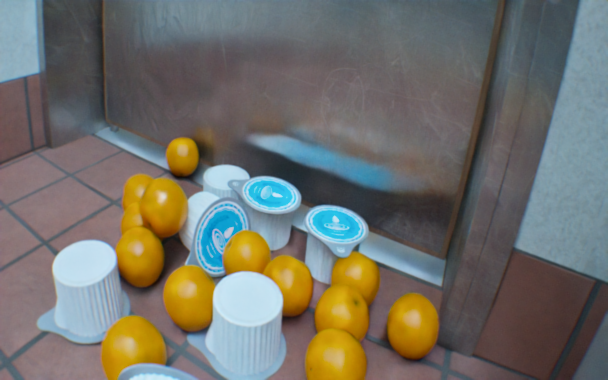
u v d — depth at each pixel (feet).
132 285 1.636
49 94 2.457
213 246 1.730
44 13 2.255
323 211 1.979
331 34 1.967
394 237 2.128
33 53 2.342
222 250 1.773
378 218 2.136
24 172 2.258
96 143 2.792
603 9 1.006
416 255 2.153
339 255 1.674
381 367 1.469
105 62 2.809
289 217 2.010
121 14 2.592
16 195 2.024
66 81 2.571
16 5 2.124
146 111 2.725
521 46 1.152
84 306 1.285
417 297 1.494
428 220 2.008
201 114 2.493
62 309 1.312
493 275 1.403
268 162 2.359
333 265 1.823
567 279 1.281
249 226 1.872
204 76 2.400
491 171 1.309
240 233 1.698
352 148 2.092
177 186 1.688
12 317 1.314
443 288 1.898
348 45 1.944
